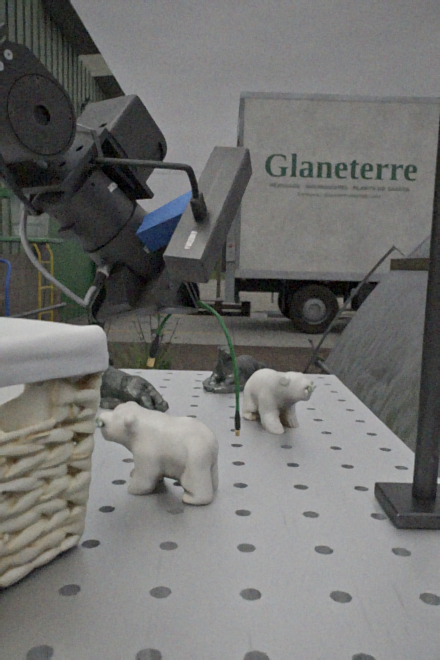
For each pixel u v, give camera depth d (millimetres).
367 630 289
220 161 444
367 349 3837
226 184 427
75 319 9057
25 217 455
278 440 599
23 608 299
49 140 400
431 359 411
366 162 7670
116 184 481
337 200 7734
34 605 302
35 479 326
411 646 278
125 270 474
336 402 775
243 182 448
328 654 271
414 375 2903
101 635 279
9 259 5967
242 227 7785
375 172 7685
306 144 7645
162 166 389
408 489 445
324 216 7761
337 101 7575
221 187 426
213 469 457
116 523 399
